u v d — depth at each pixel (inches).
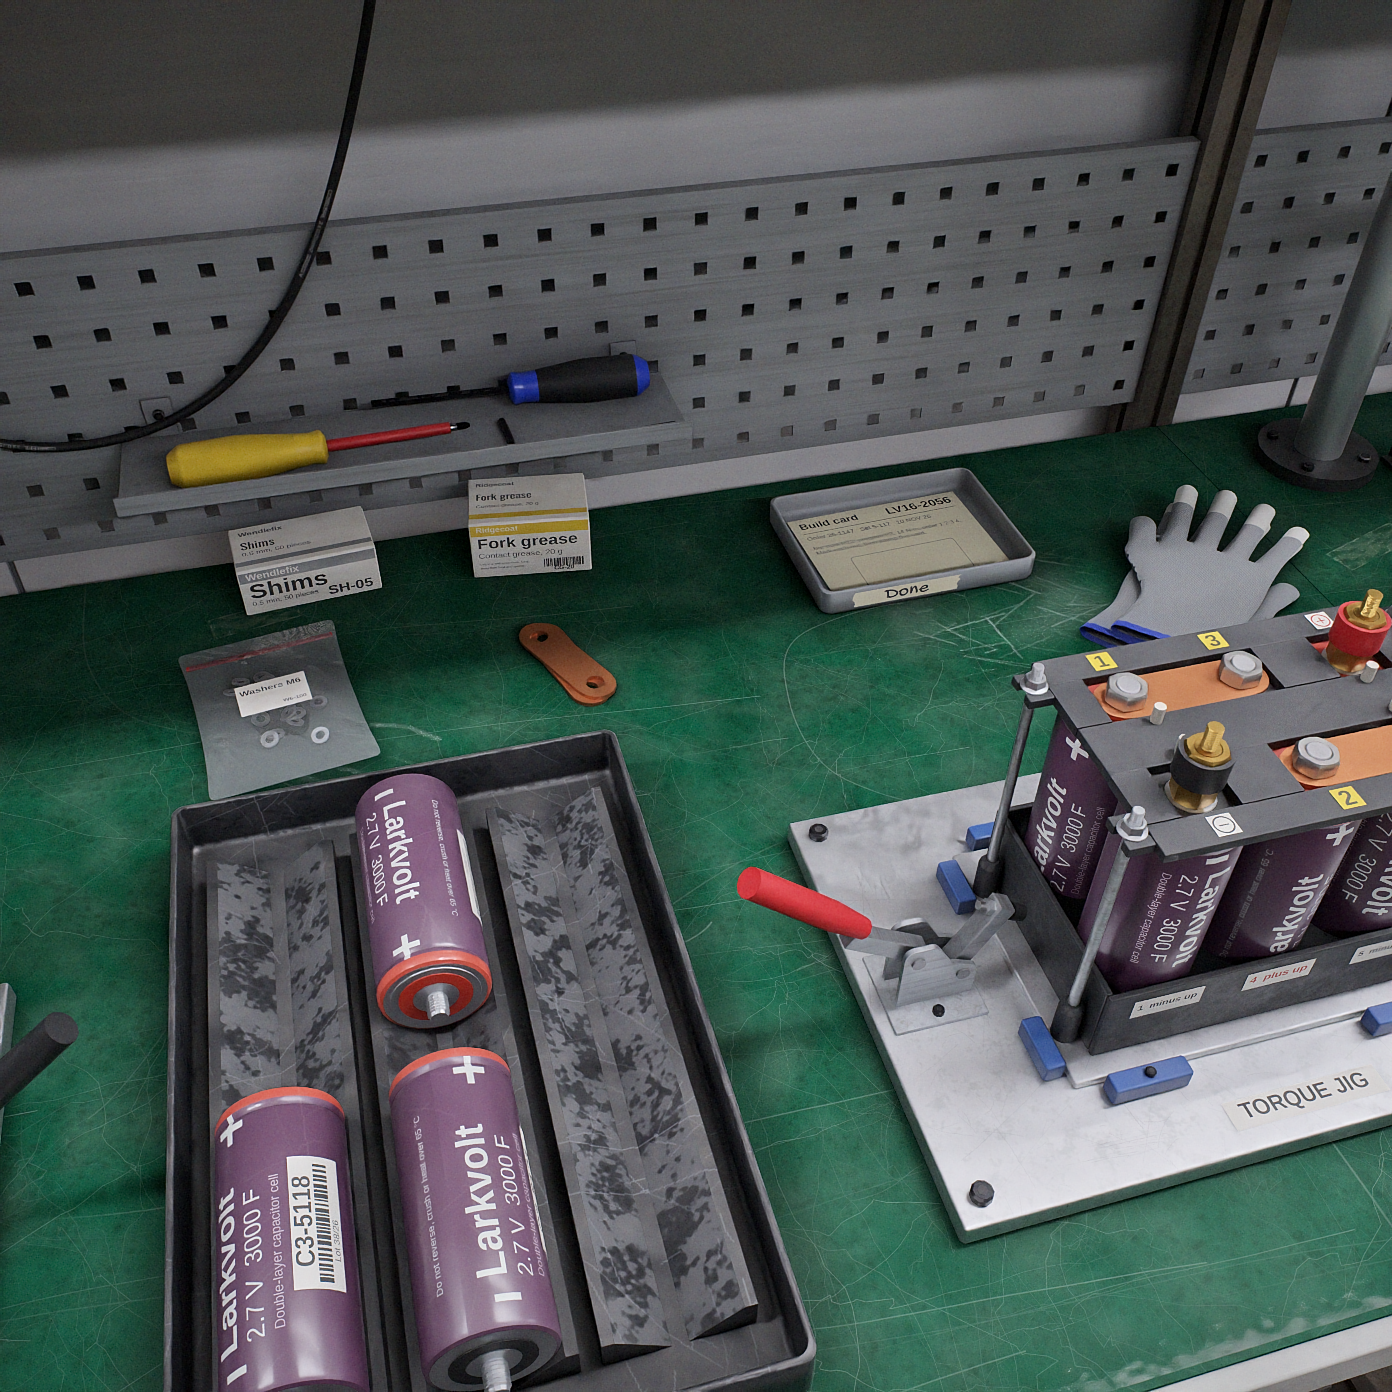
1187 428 47.69
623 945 29.90
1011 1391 23.84
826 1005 29.73
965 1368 24.12
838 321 42.11
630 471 43.68
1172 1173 26.33
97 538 40.11
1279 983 28.04
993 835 29.81
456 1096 24.94
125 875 32.16
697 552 41.92
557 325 39.62
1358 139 42.90
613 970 29.70
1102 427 50.35
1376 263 41.00
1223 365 47.53
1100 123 42.15
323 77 35.24
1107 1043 27.71
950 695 37.23
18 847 32.76
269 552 39.03
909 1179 26.75
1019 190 40.82
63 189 35.31
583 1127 26.70
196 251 35.44
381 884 28.92
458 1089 25.06
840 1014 29.56
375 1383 22.87
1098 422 50.14
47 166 34.85
